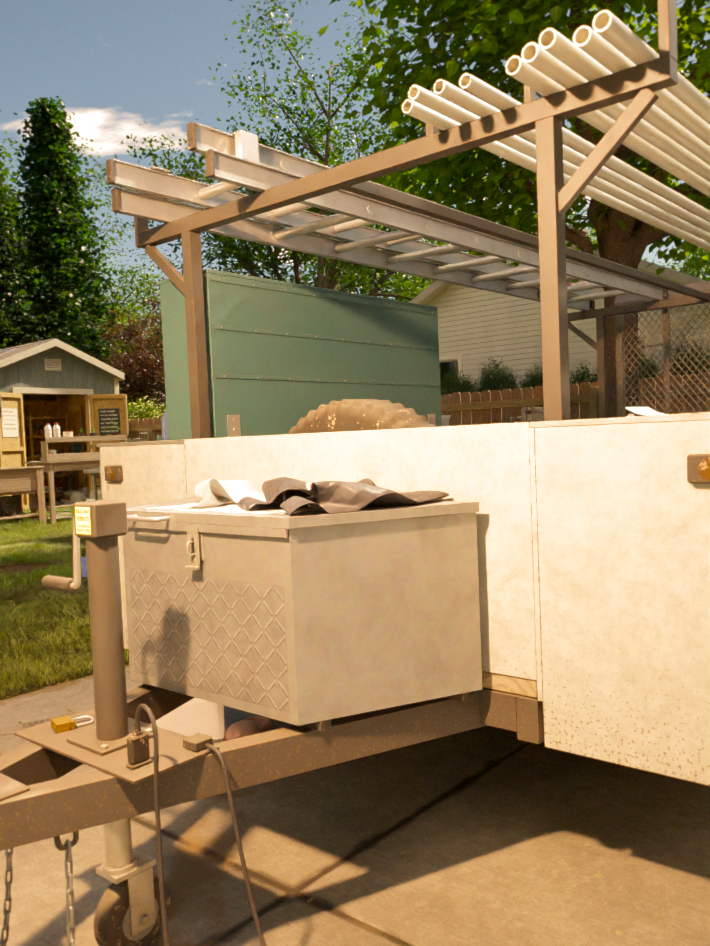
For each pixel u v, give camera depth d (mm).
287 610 1522
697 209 2543
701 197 7251
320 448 1990
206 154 2018
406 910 1665
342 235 2969
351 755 1588
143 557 1810
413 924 1616
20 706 3109
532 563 1634
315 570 1530
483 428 1688
